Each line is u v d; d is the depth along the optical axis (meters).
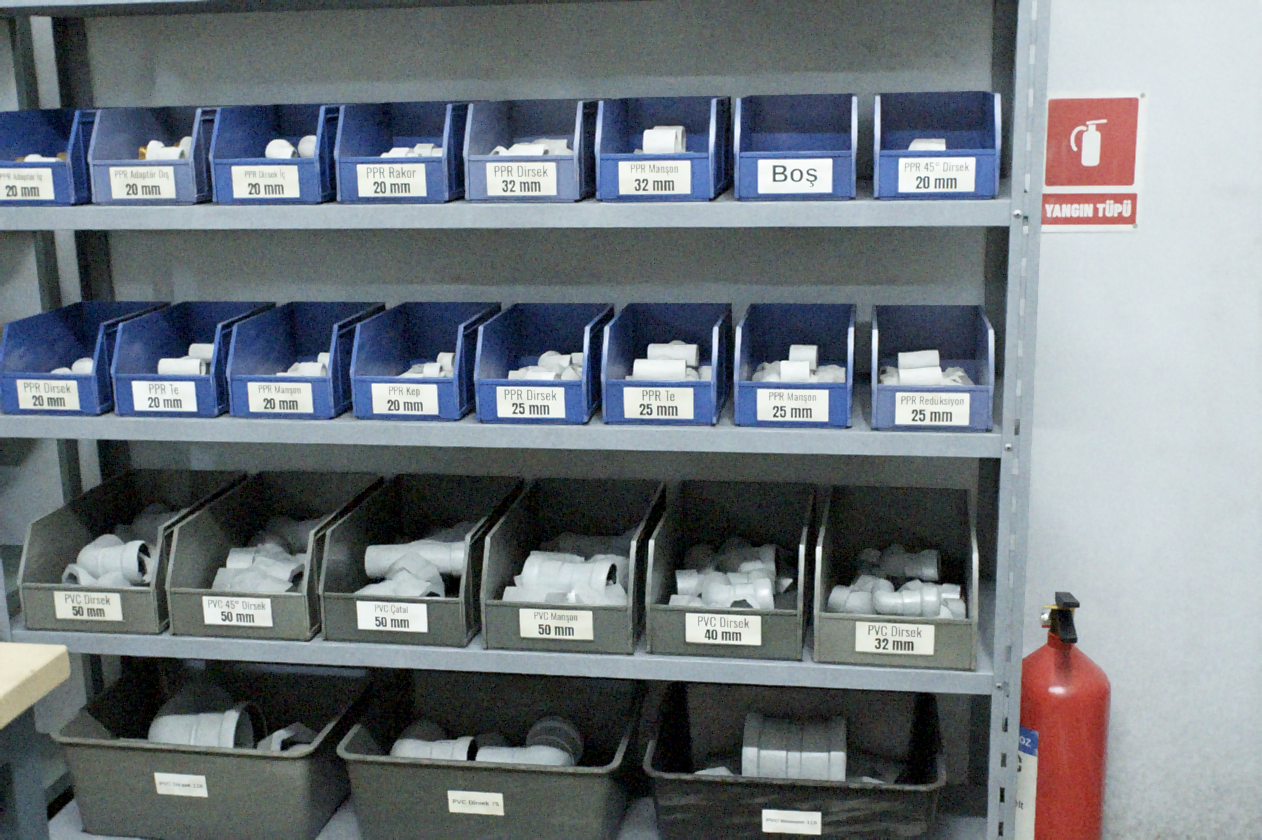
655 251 2.279
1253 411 2.190
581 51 2.226
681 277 2.282
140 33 2.331
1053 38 2.114
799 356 2.061
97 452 2.470
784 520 2.306
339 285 2.375
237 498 2.334
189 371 2.085
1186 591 2.268
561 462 2.384
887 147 2.049
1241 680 2.287
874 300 2.242
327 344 2.248
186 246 2.402
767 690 2.362
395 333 2.169
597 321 2.043
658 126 2.093
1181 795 2.345
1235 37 2.075
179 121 2.206
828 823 2.070
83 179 2.032
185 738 2.270
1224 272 2.151
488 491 2.372
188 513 2.230
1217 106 2.100
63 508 2.259
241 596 2.100
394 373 2.168
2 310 2.481
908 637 1.952
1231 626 2.270
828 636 1.972
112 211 1.991
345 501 2.414
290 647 2.101
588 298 2.313
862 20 2.150
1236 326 2.165
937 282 2.220
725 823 2.094
